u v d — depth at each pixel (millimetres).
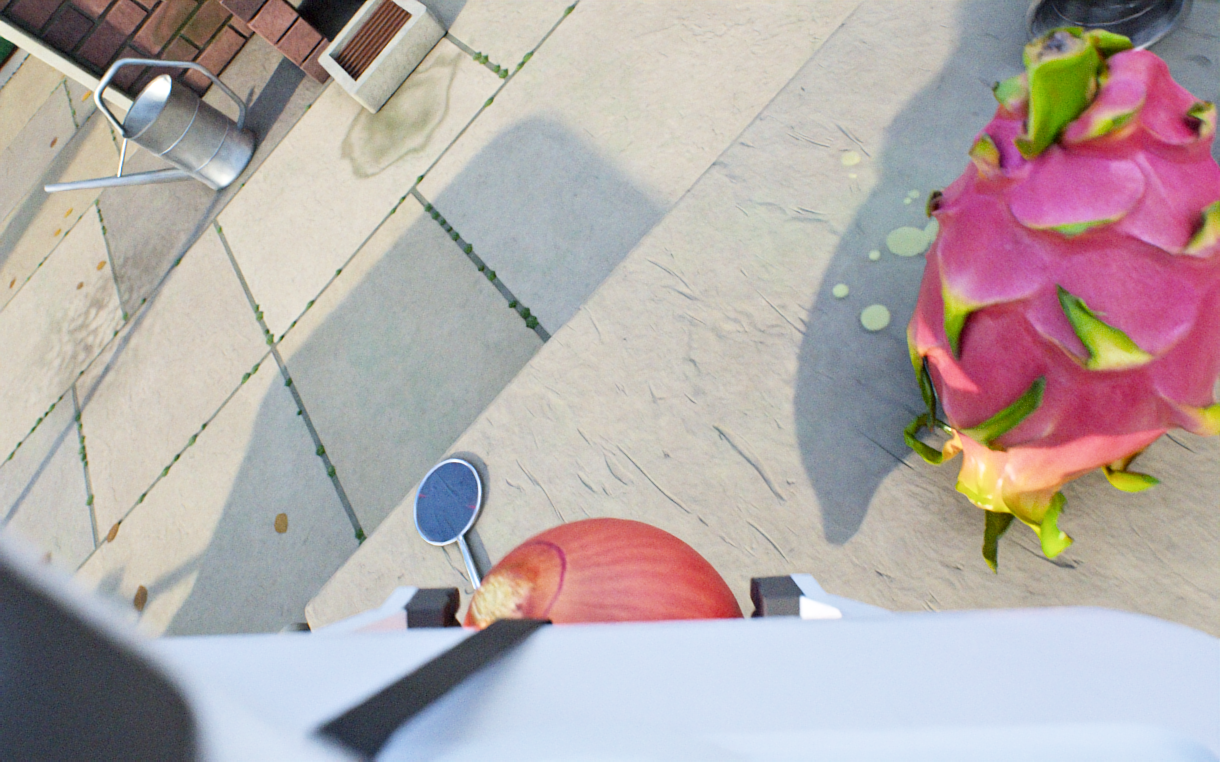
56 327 2049
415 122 1503
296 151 1722
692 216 319
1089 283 156
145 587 1357
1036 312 162
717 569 253
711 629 117
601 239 1105
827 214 286
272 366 1425
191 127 1703
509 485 314
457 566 311
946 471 228
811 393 261
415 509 333
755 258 295
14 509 1746
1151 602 192
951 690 96
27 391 1978
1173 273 153
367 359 1281
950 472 228
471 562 304
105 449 1638
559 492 299
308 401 1321
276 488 1273
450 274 1254
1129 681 97
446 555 316
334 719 71
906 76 292
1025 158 157
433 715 93
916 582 221
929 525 225
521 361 1092
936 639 111
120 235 2071
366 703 76
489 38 1484
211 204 1847
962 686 97
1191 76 237
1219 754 81
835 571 234
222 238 1748
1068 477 186
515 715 93
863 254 271
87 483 1622
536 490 305
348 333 1339
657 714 92
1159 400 162
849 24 316
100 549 1486
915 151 277
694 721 90
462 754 65
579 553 158
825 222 285
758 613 169
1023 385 170
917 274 258
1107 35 157
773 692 97
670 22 1218
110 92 1984
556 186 1203
